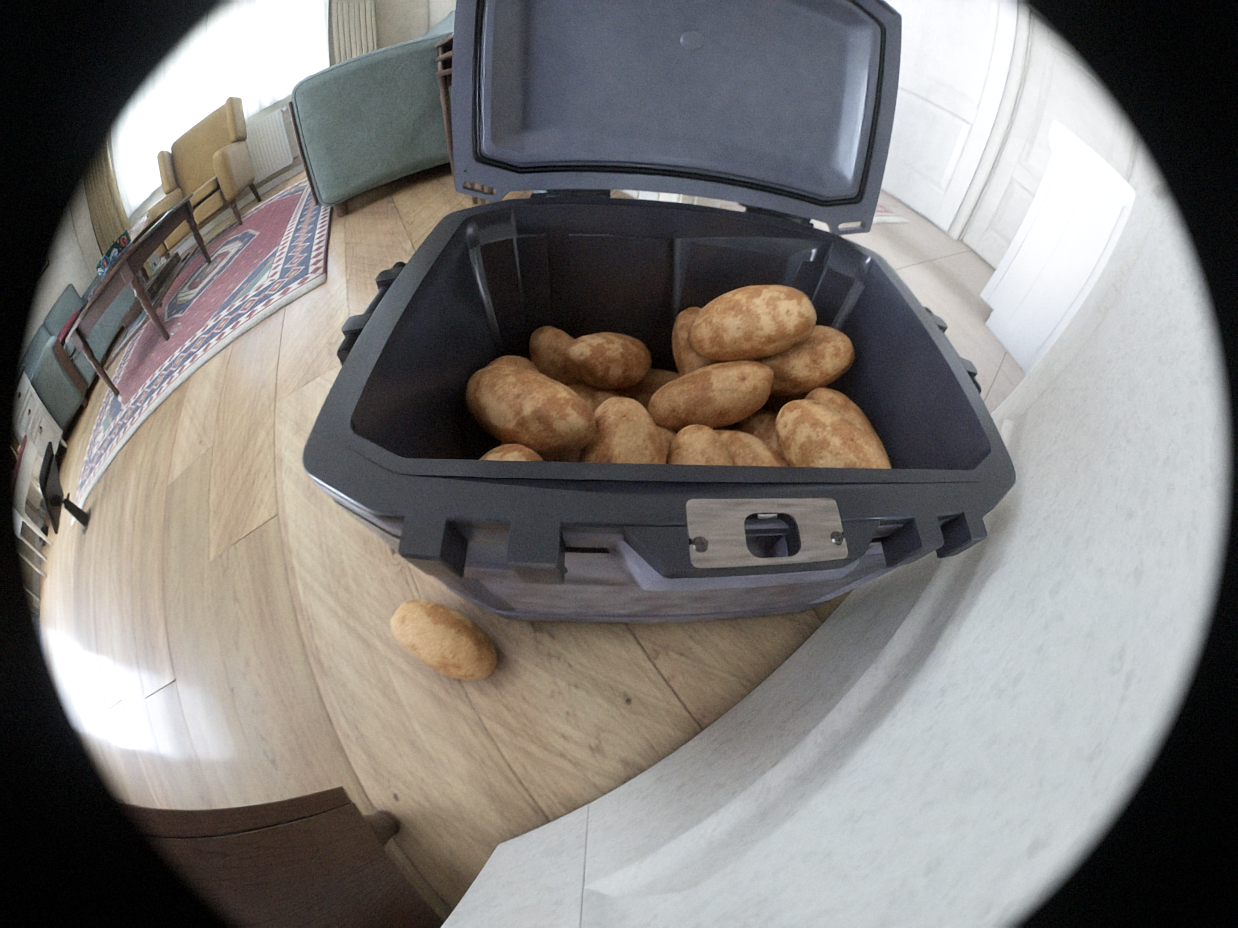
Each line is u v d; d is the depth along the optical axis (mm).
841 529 151
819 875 64
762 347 306
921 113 1062
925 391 257
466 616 380
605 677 359
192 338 628
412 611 329
